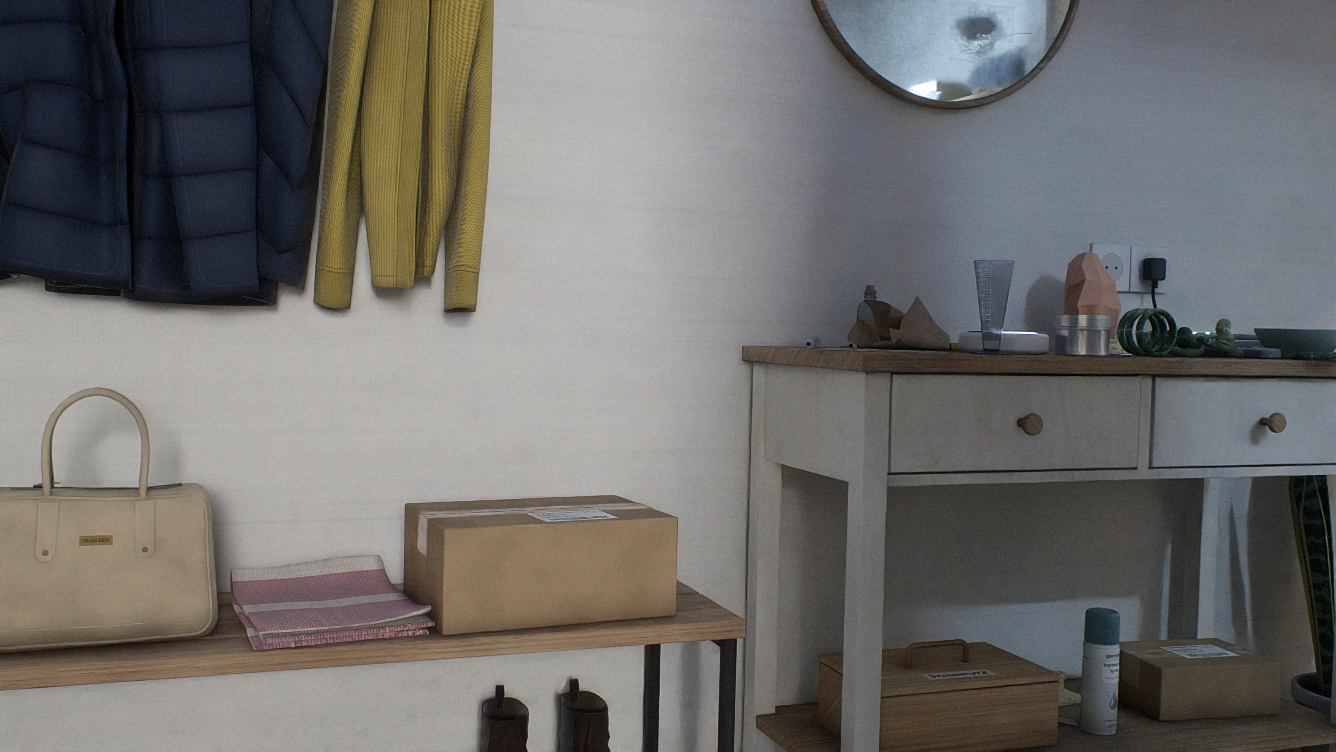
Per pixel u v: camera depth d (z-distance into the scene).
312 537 1.703
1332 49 2.302
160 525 1.374
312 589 1.574
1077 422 1.675
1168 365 1.702
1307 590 2.256
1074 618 2.156
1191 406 1.742
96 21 1.497
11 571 1.312
